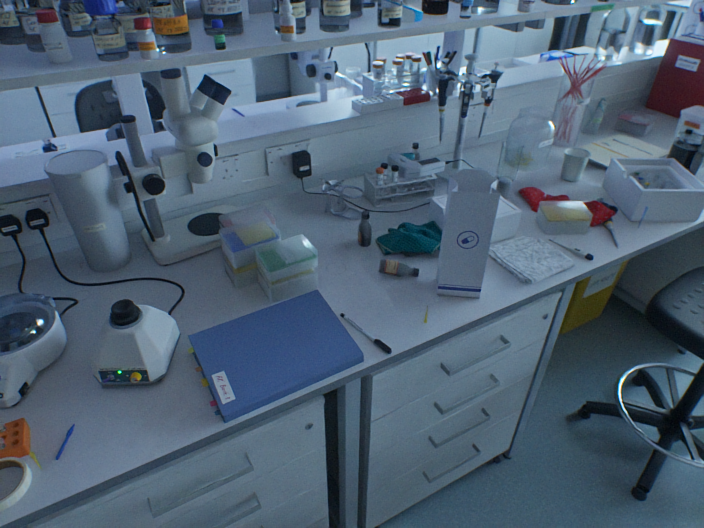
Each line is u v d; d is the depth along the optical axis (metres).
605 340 2.359
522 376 1.526
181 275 1.275
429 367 1.224
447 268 1.170
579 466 1.843
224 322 1.139
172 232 1.378
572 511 1.709
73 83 3.358
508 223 1.376
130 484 0.914
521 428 1.747
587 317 2.418
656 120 2.161
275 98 4.870
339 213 1.510
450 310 1.177
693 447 1.713
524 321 1.344
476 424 1.455
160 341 0.991
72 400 0.963
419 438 1.400
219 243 1.359
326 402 1.507
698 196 1.446
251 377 0.975
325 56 1.939
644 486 1.715
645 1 1.519
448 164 1.763
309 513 1.312
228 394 0.943
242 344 1.031
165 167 1.223
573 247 1.371
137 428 0.915
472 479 1.799
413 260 1.334
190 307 1.178
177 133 1.182
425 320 1.150
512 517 1.691
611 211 1.466
